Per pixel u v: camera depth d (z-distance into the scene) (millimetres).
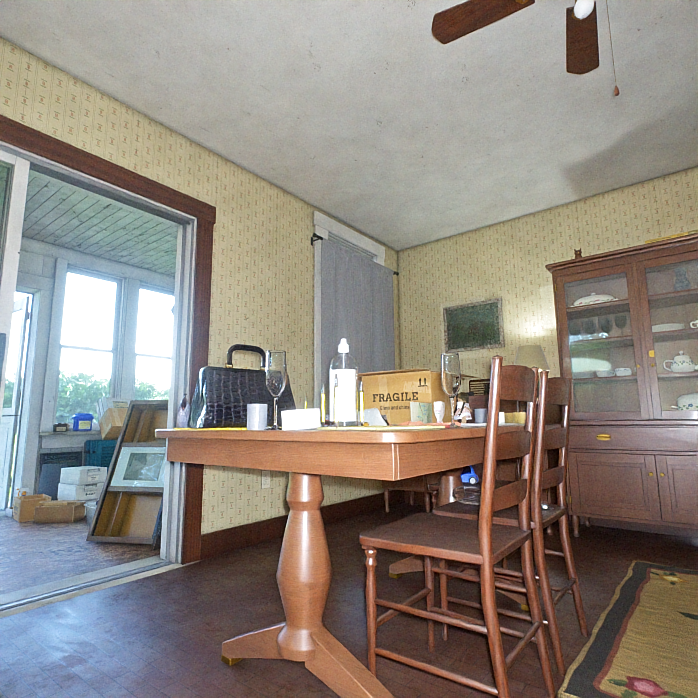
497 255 4007
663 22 2011
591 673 1357
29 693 1307
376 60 2207
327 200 3600
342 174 3223
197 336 2682
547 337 3659
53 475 4036
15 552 2748
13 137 2033
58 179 2273
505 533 1314
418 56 2185
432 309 4355
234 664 1452
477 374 3994
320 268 3648
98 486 3948
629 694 1261
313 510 1322
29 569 2423
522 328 3794
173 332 2760
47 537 3104
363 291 3984
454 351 4132
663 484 2718
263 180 3272
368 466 990
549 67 2262
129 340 4930
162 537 2572
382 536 1291
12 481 4080
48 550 2785
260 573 2323
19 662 1477
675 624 1685
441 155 3004
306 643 1235
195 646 1571
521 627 1691
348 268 3862
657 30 2052
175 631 1686
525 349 3447
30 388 4115
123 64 2216
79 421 4301
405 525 1423
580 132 2777
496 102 2507
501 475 3266
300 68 2252
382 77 2316
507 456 1182
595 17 1701
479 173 3228
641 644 1539
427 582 1542
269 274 3222
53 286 4332
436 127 2716
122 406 4538
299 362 3372
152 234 4216
